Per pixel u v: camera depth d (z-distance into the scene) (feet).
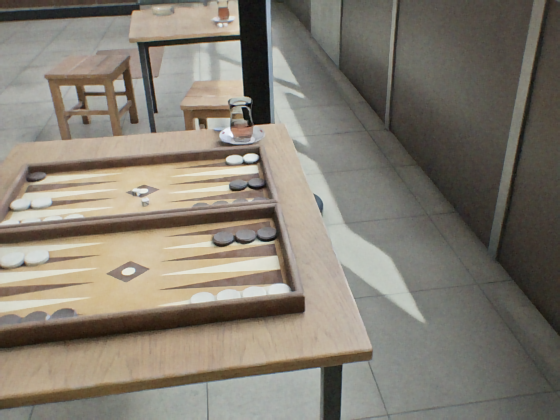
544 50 4.473
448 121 6.445
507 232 5.321
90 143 3.989
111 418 4.006
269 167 3.363
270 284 2.466
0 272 2.596
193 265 2.607
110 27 15.928
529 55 4.633
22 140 8.650
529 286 5.015
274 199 3.003
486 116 5.529
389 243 5.891
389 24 8.227
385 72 8.621
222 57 12.719
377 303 5.044
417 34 7.160
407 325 4.781
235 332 2.238
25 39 14.842
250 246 2.735
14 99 10.427
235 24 7.788
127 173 3.487
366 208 6.548
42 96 10.544
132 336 2.233
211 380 2.090
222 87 7.153
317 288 2.473
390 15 8.146
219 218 2.930
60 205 3.146
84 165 3.525
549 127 4.499
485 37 5.408
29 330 2.170
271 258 2.641
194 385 4.255
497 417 3.931
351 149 8.044
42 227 2.812
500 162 5.335
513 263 5.260
